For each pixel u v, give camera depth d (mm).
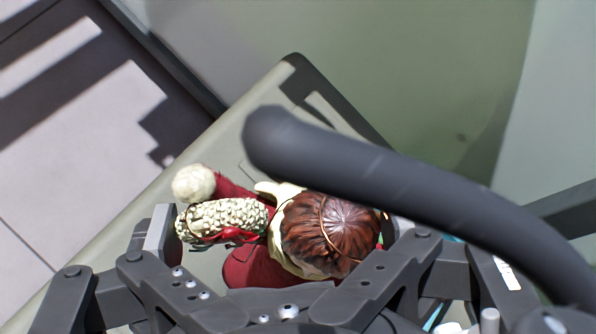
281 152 81
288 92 710
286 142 81
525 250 94
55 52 1193
